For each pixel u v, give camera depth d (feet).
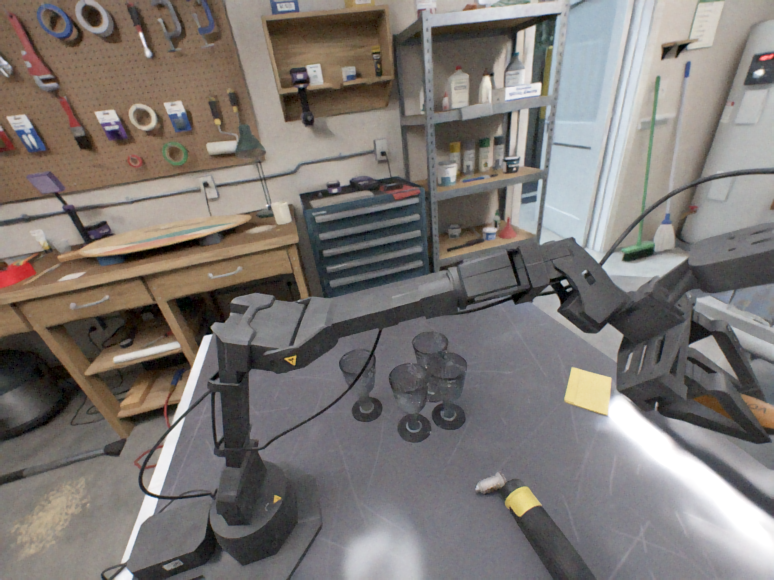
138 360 5.114
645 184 8.032
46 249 5.584
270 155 6.120
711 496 1.702
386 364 2.922
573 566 1.197
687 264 0.842
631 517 1.668
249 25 5.222
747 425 0.842
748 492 1.696
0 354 5.739
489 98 5.920
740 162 7.415
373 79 5.655
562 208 10.429
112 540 4.165
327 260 5.702
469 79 6.417
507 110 5.479
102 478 4.982
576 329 6.555
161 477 2.235
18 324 4.332
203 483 2.145
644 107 7.666
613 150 8.227
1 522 4.575
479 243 6.875
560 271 0.991
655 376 0.807
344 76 5.630
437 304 1.062
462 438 2.183
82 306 4.296
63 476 5.106
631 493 1.763
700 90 7.846
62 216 5.716
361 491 1.963
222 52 5.222
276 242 4.650
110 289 4.431
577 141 9.209
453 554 1.630
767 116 6.862
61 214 5.699
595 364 2.598
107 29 4.618
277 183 6.366
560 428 2.153
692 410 0.899
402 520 1.795
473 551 1.630
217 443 1.410
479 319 3.331
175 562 1.639
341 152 6.339
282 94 5.233
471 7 4.750
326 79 5.756
